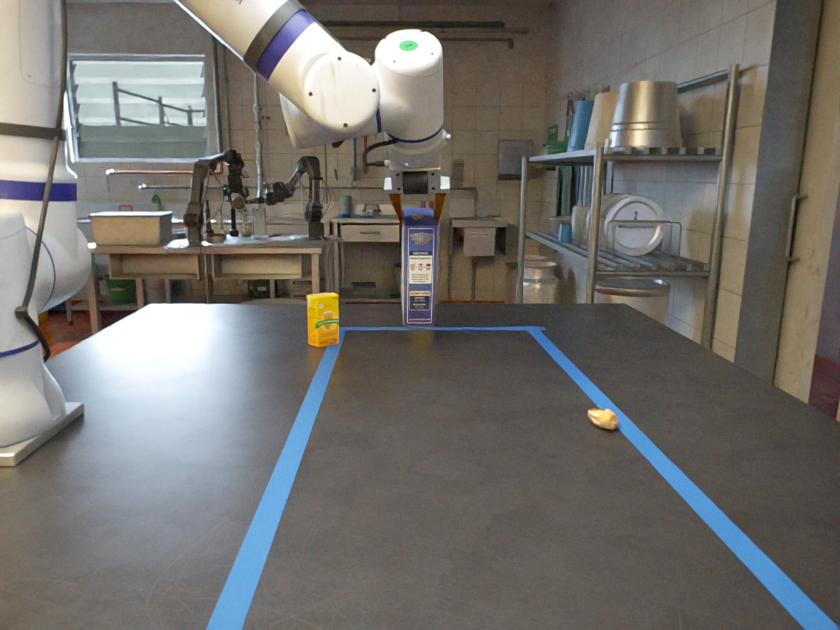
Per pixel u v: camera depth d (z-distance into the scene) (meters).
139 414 0.957
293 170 5.687
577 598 0.545
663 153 2.381
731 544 0.626
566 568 0.587
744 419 0.947
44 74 0.912
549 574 0.578
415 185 1.122
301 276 3.443
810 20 2.166
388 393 1.053
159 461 0.801
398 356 1.266
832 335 4.061
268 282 5.561
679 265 2.535
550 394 1.051
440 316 1.624
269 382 1.106
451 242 5.470
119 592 0.551
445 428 0.909
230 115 5.579
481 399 1.026
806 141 2.263
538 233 3.877
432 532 0.645
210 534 0.640
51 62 0.920
